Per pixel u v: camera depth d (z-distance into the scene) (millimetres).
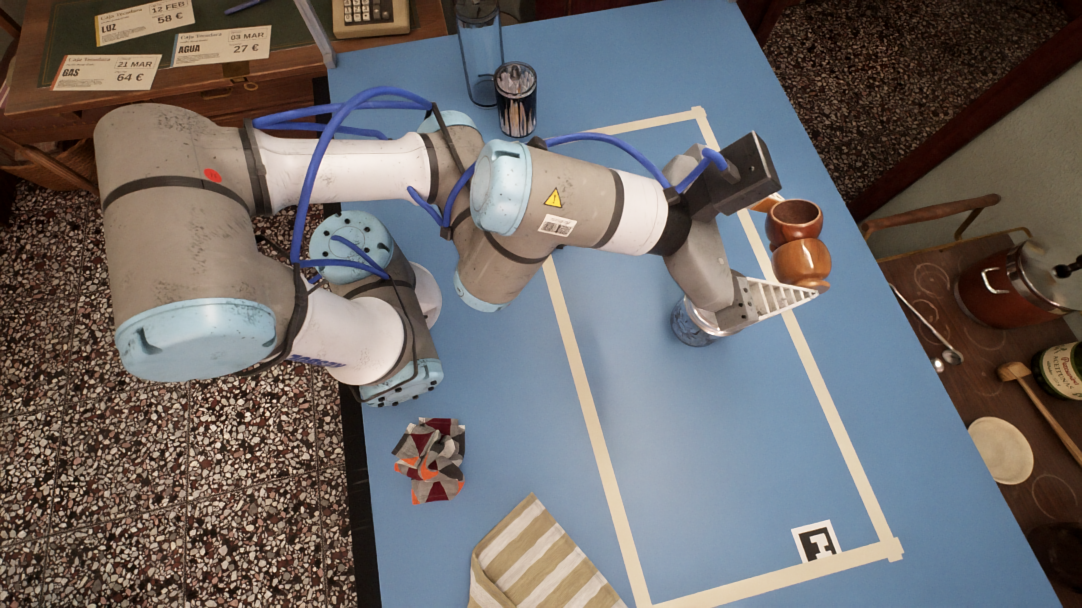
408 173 366
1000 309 806
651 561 570
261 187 305
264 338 264
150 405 1452
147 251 240
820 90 1942
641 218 322
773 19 1700
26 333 1528
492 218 285
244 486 1374
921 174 1154
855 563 573
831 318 686
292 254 309
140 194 252
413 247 717
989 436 789
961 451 621
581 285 699
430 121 398
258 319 259
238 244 272
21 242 1644
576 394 641
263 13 1011
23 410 1442
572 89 832
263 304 269
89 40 977
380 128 796
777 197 456
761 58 865
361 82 831
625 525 584
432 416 628
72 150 1581
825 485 604
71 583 1281
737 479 605
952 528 588
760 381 651
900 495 601
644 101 825
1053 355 801
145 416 1440
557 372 651
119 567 1296
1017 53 2032
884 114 1901
